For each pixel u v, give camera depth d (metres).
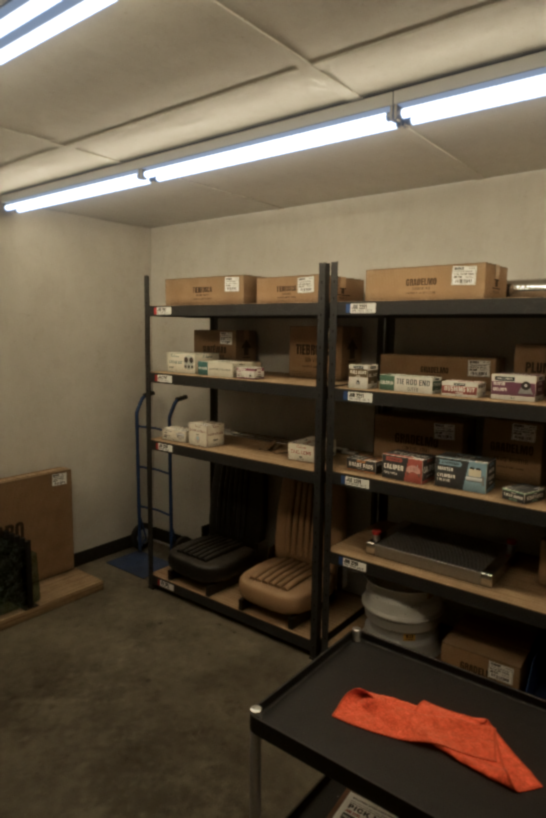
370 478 2.617
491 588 2.405
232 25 1.392
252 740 1.195
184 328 4.132
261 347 3.706
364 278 3.202
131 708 2.525
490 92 1.593
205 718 2.467
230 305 3.042
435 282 2.448
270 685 2.702
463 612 3.024
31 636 3.100
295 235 3.462
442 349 2.963
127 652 2.960
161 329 4.285
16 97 1.864
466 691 1.312
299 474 2.862
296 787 2.101
